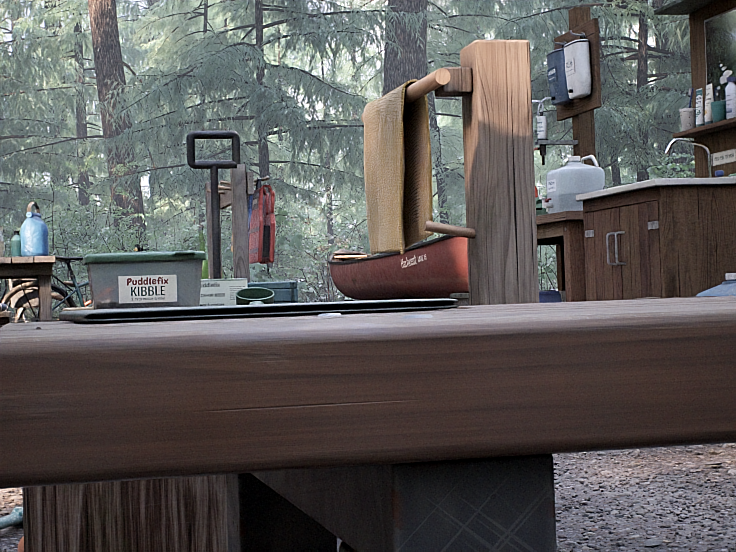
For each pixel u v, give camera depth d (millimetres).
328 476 507
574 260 6185
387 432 406
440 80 2217
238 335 398
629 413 423
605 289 5850
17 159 25052
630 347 423
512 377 415
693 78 6142
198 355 394
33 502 2136
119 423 389
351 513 472
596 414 420
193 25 27785
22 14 37235
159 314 622
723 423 429
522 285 2256
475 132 2264
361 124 20728
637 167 17994
